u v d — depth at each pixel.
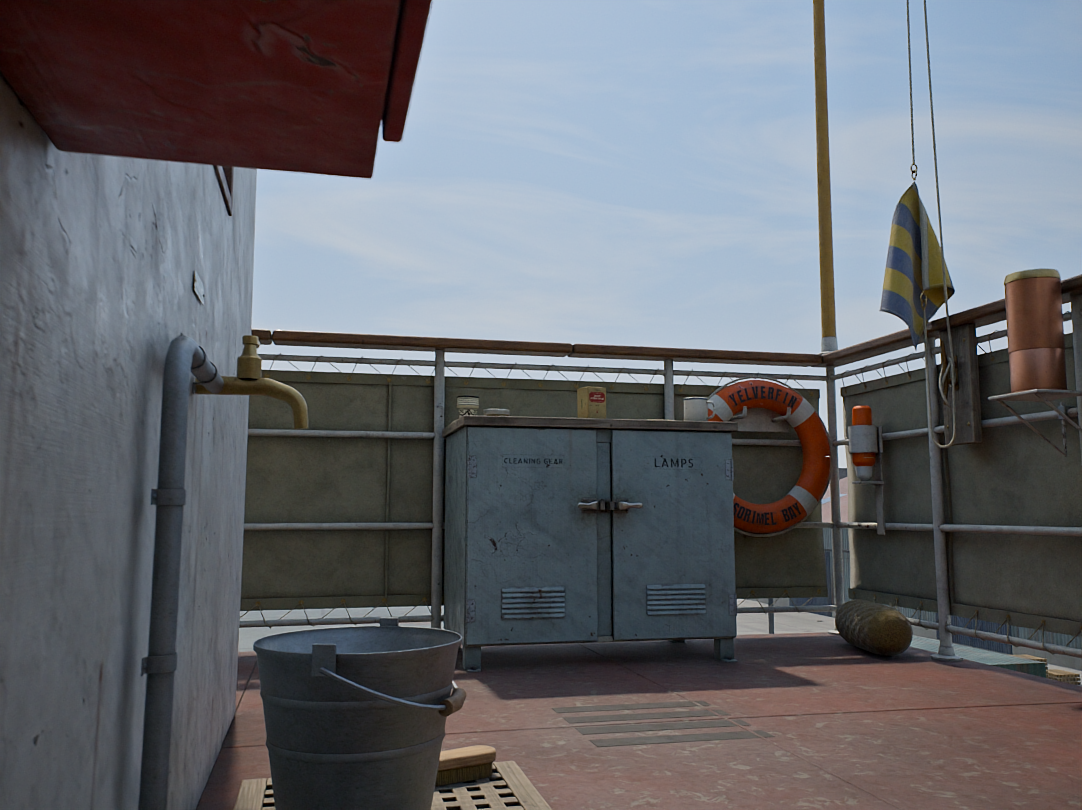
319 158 0.633
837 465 3.758
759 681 2.645
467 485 2.865
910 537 3.316
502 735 2.001
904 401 3.375
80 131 0.592
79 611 0.728
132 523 0.920
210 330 1.498
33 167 0.584
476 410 3.320
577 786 1.632
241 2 0.442
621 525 2.960
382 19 0.456
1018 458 2.837
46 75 0.517
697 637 2.978
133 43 0.481
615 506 2.946
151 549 1.029
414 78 0.526
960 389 2.978
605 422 2.976
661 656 3.094
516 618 2.846
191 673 1.401
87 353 0.726
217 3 0.443
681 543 3.001
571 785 1.638
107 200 0.779
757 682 2.629
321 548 3.285
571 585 2.899
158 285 1.024
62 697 0.689
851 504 3.697
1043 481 2.738
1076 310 2.574
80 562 0.725
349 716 1.163
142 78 0.519
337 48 0.484
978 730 2.074
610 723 2.115
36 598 0.616
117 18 0.457
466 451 2.888
